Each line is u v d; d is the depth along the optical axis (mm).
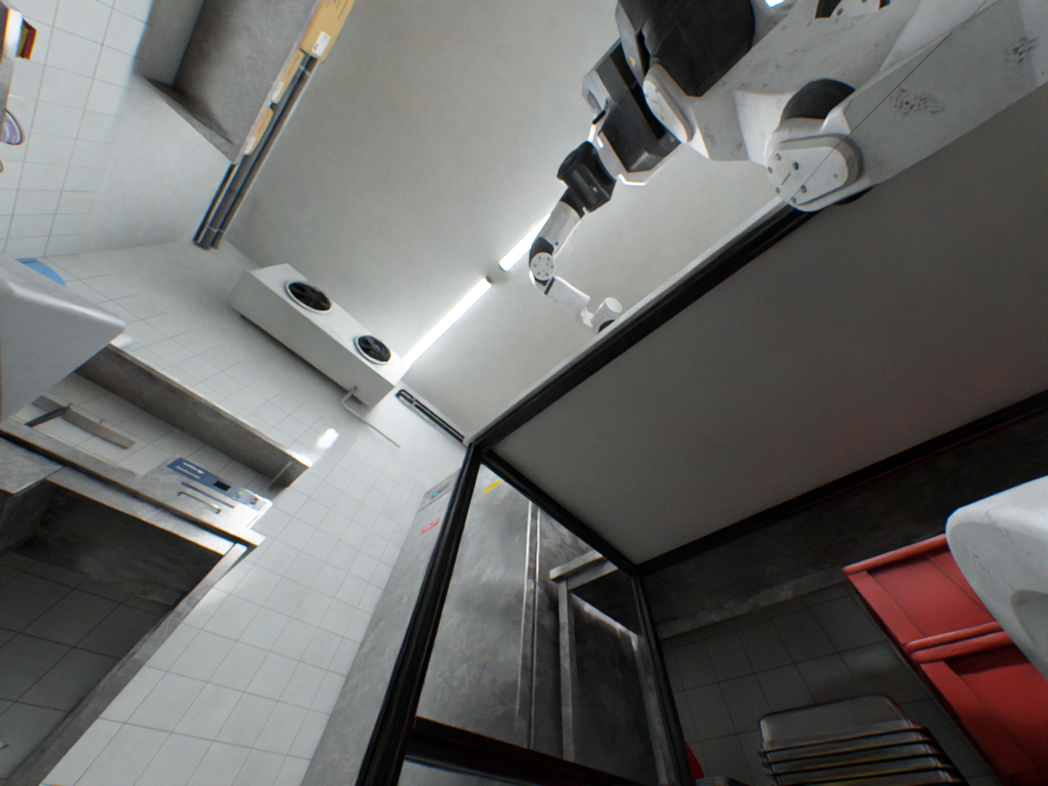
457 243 2693
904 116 264
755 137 475
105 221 1833
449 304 2970
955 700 617
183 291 2187
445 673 1237
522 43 2062
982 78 225
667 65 524
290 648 1605
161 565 1294
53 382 692
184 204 2145
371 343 2707
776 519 864
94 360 1526
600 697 1231
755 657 1283
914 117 261
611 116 759
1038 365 642
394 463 2735
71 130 1416
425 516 2406
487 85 2169
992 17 207
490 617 1274
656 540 961
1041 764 534
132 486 1056
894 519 1107
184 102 1574
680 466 797
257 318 2354
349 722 1422
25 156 1367
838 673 1115
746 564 1260
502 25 2020
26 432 954
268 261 2780
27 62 1177
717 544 923
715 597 1398
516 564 1378
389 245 2705
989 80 224
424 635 419
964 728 776
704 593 1380
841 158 309
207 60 1524
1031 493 107
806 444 756
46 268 1503
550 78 2149
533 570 1350
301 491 2049
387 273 2827
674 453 774
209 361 2062
